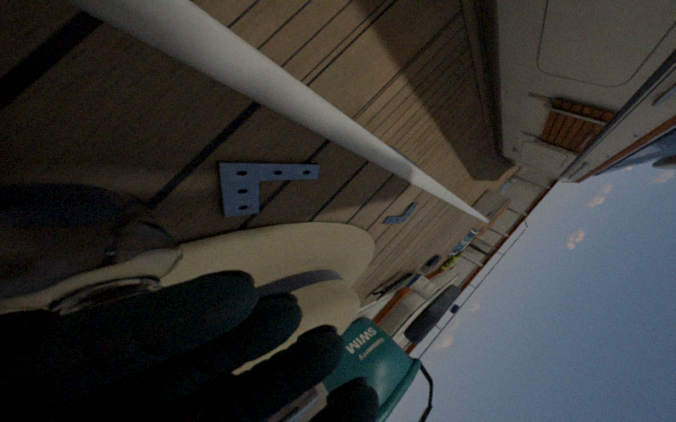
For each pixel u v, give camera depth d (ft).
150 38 0.288
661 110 2.905
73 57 0.252
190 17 0.300
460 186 7.236
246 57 0.366
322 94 2.062
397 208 1.129
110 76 0.277
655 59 2.345
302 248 0.727
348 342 1.730
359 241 1.014
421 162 4.289
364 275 1.408
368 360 1.658
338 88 2.137
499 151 7.459
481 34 3.141
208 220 0.478
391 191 0.973
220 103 0.370
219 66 0.350
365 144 0.693
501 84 3.997
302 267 0.766
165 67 0.304
